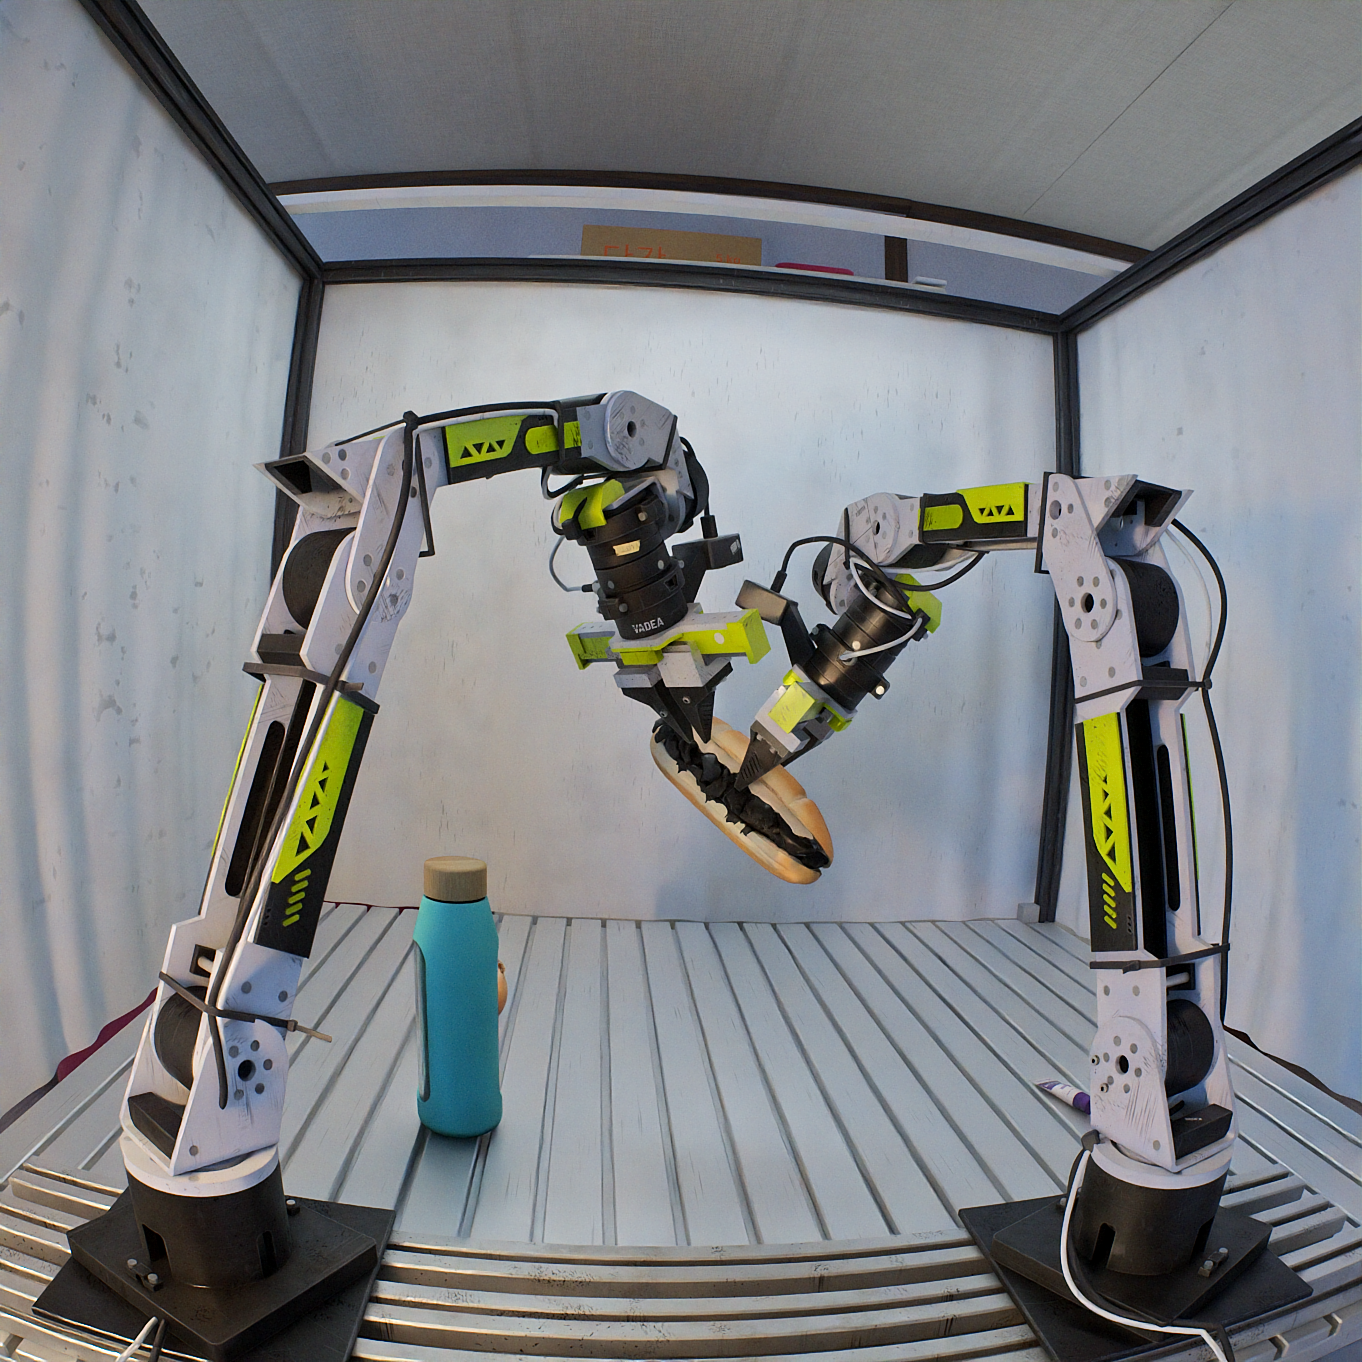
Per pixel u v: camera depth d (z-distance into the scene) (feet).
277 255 4.087
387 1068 2.894
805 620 4.893
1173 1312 1.372
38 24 1.702
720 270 4.659
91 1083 2.379
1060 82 5.243
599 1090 2.893
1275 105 4.749
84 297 2.399
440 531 4.737
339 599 1.643
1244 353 3.327
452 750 4.791
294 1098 2.581
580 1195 2.250
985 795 5.039
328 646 1.630
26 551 2.318
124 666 3.026
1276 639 3.208
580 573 4.803
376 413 4.680
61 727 2.551
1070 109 5.565
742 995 3.842
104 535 2.782
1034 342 4.942
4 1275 1.247
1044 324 4.814
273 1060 1.525
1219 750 1.749
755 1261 1.801
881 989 3.941
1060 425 4.876
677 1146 2.551
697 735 2.846
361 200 3.786
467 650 4.782
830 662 2.655
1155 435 4.100
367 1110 2.585
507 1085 2.873
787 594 4.877
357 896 4.792
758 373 4.830
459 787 4.807
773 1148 2.555
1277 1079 2.756
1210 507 3.655
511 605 4.792
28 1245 1.401
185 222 3.031
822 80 5.707
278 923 1.546
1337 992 2.681
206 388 3.546
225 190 3.333
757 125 6.439
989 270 7.727
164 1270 1.365
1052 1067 3.072
